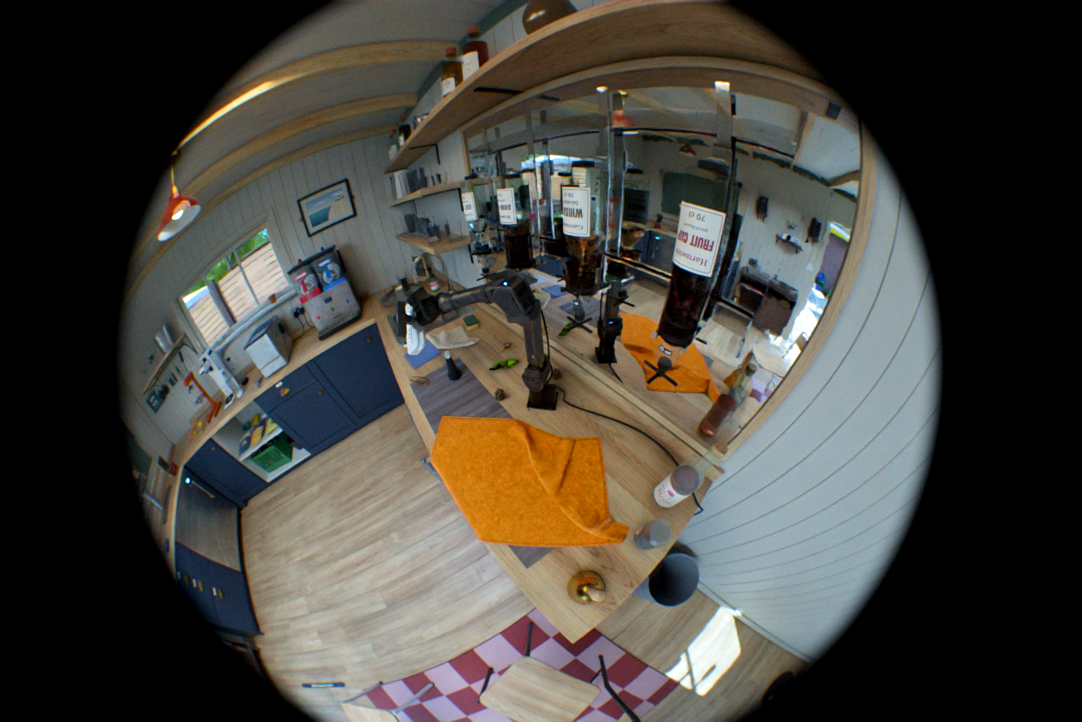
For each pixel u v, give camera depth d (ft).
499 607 2.900
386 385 5.835
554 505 1.830
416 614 2.637
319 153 2.718
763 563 1.278
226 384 2.872
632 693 1.118
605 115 0.946
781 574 1.005
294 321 4.454
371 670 1.300
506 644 2.303
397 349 3.677
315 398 4.510
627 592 1.204
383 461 5.267
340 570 3.010
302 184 2.902
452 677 1.629
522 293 1.853
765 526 1.268
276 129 1.064
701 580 2.449
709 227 0.733
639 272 1.515
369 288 5.610
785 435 1.029
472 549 3.783
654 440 2.165
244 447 3.333
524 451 2.243
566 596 1.255
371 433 5.916
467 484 2.014
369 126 3.069
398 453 5.454
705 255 0.820
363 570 3.154
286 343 3.968
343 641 1.655
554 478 1.971
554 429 2.418
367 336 4.840
